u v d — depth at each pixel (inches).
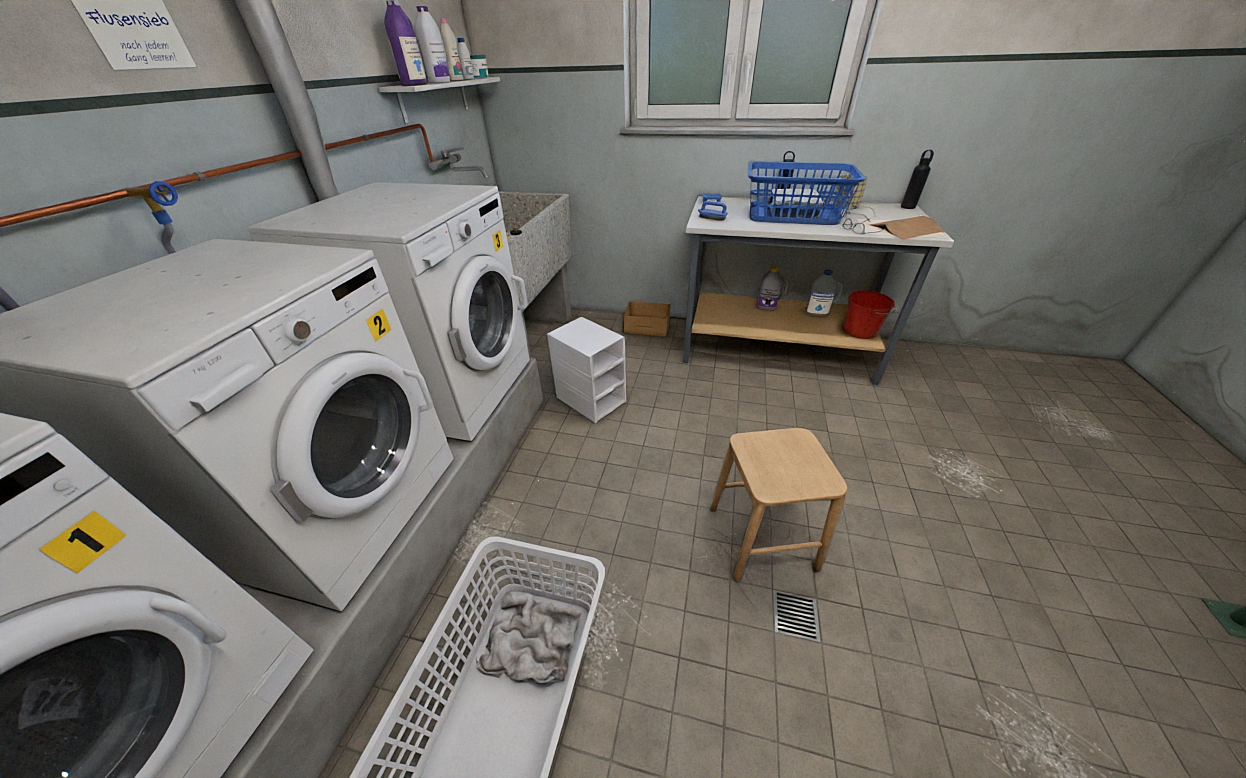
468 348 61.04
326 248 45.79
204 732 35.04
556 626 55.91
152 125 45.50
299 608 48.84
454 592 51.43
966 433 84.17
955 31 75.56
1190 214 82.95
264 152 56.56
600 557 65.51
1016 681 51.43
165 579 31.03
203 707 34.71
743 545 57.51
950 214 92.36
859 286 106.12
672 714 49.81
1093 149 80.61
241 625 36.87
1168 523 67.52
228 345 32.93
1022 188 86.70
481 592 56.27
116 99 42.65
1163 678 51.29
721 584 61.70
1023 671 52.23
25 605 24.55
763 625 57.17
